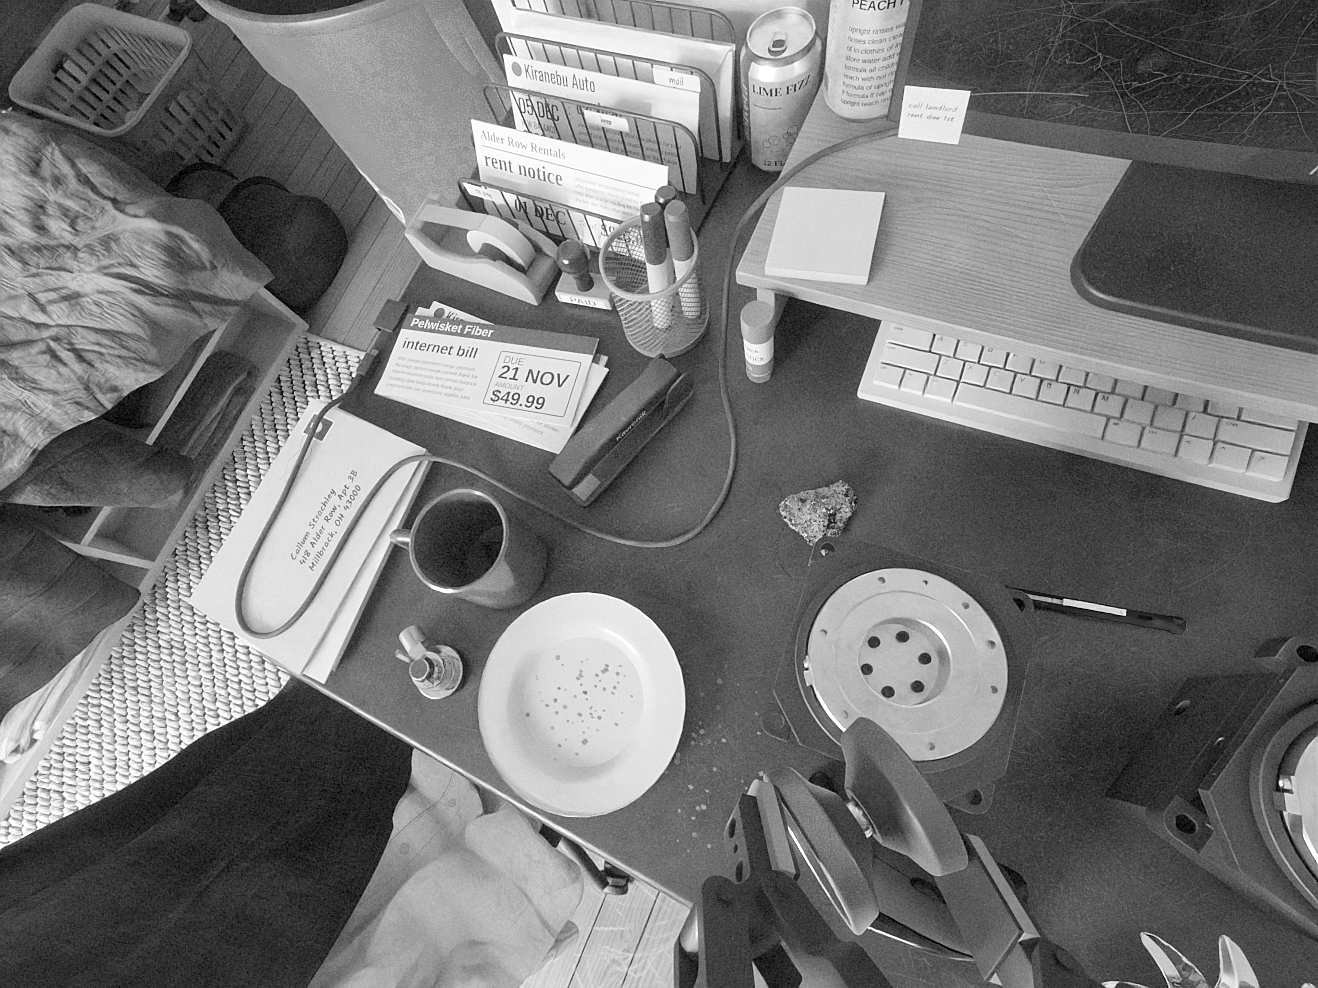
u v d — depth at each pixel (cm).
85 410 122.8
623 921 113.2
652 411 58.1
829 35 47.7
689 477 56.4
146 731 146.1
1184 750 38.9
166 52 193.0
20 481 119.6
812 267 48.4
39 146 123.4
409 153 101.9
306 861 69.4
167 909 59.6
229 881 64.4
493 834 73.7
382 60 86.8
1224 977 36.9
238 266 138.9
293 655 57.5
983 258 46.7
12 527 121.8
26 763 146.5
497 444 61.6
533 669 53.8
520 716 52.6
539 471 59.7
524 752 51.1
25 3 249.3
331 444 63.5
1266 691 36.4
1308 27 32.0
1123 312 43.0
